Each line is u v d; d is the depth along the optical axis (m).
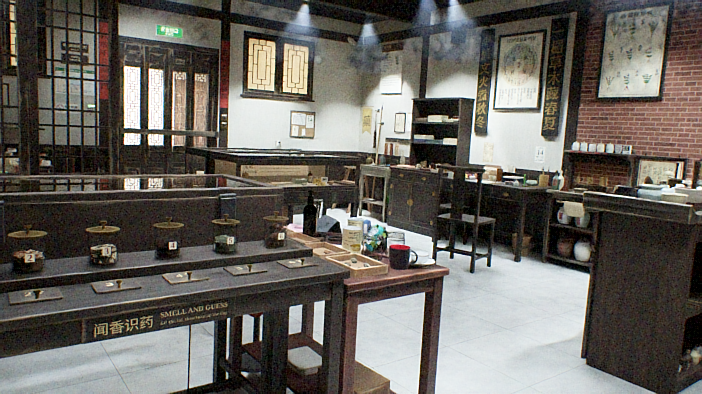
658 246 2.797
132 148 6.796
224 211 1.926
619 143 5.387
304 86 8.217
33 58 3.090
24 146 3.119
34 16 3.066
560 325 3.798
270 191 2.052
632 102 5.273
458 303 4.175
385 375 2.875
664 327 2.785
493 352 3.258
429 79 7.541
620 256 2.961
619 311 2.975
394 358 3.097
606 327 3.038
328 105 8.490
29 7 3.046
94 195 1.681
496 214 6.660
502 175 6.569
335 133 8.639
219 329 2.559
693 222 2.608
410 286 1.981
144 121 6.840
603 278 3.044
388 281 1.882
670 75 4.981
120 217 1.736
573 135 5.786
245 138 7.714
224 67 7.384
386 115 8.328
